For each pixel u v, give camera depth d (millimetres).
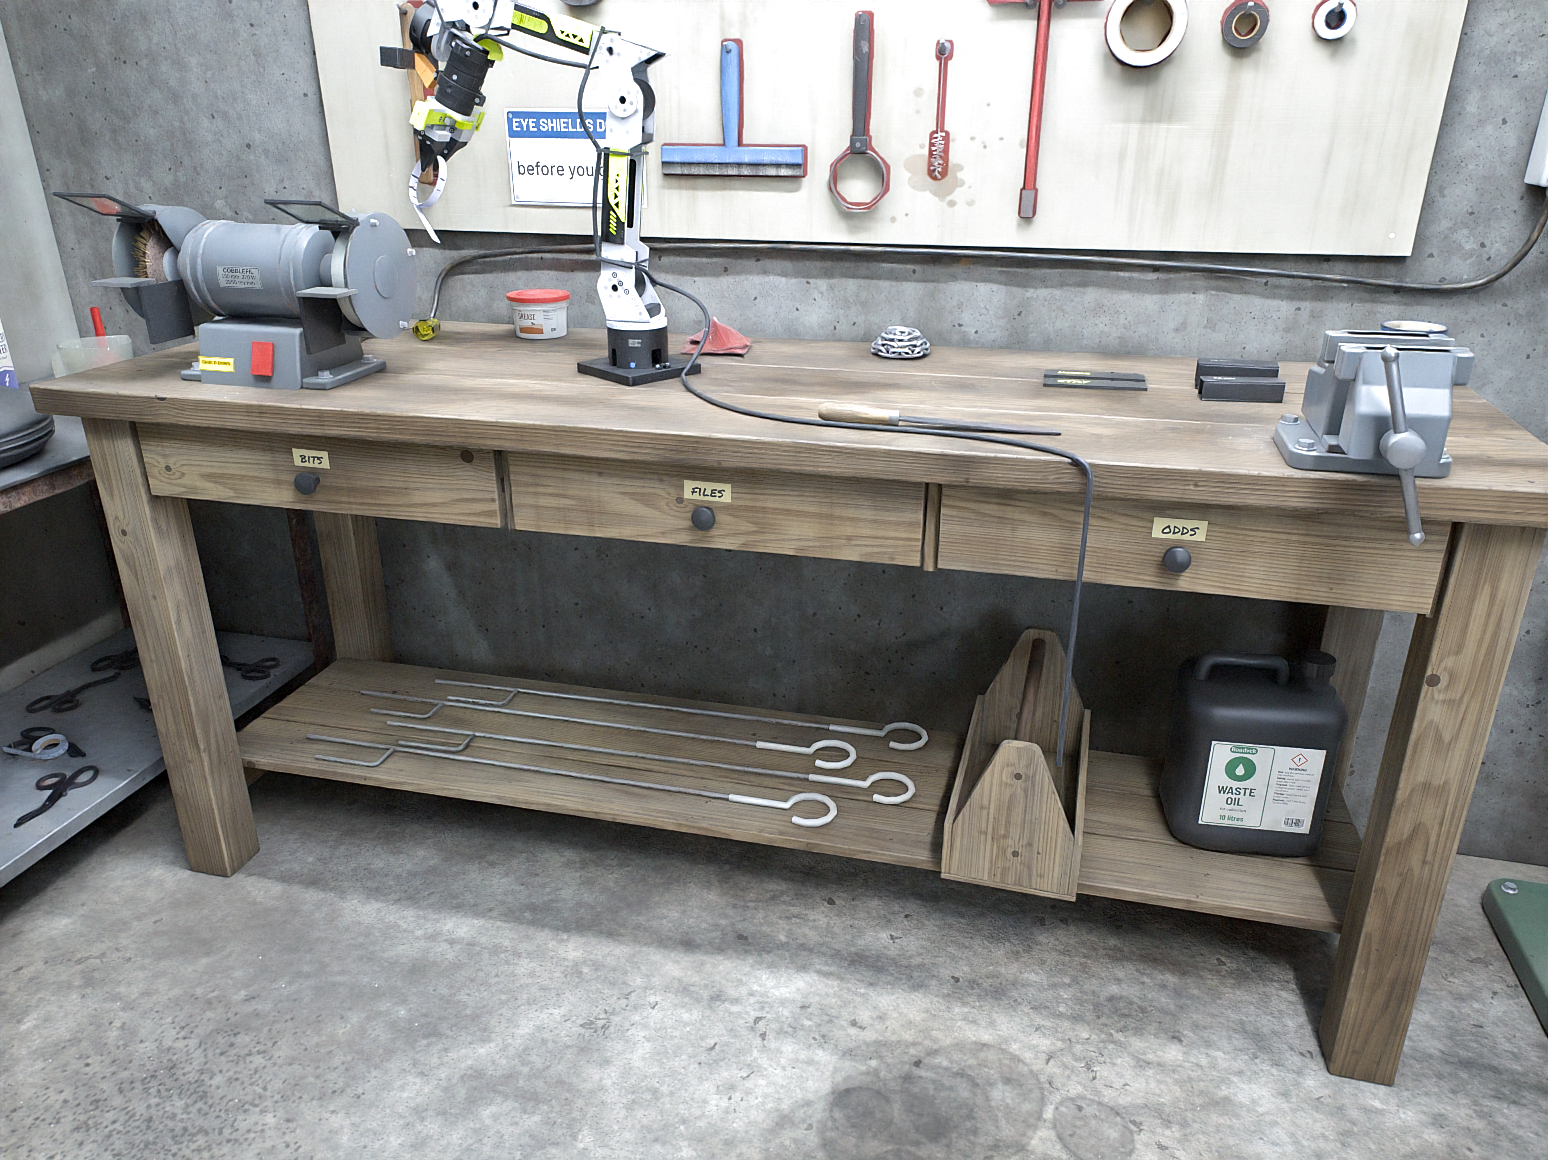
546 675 2491
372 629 2422
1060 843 1663
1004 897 2014
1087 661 2169
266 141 2178
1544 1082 1649
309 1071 1658
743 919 1958
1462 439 1443
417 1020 1747
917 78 1841
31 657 2414
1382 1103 1611
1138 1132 1561
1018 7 1769
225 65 2141
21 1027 1742
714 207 1997
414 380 1747
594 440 1513
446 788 1978
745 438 1460
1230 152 1773
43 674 2408
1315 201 1770
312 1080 1643
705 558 2286
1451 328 1809
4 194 2258
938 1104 1601
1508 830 2095
